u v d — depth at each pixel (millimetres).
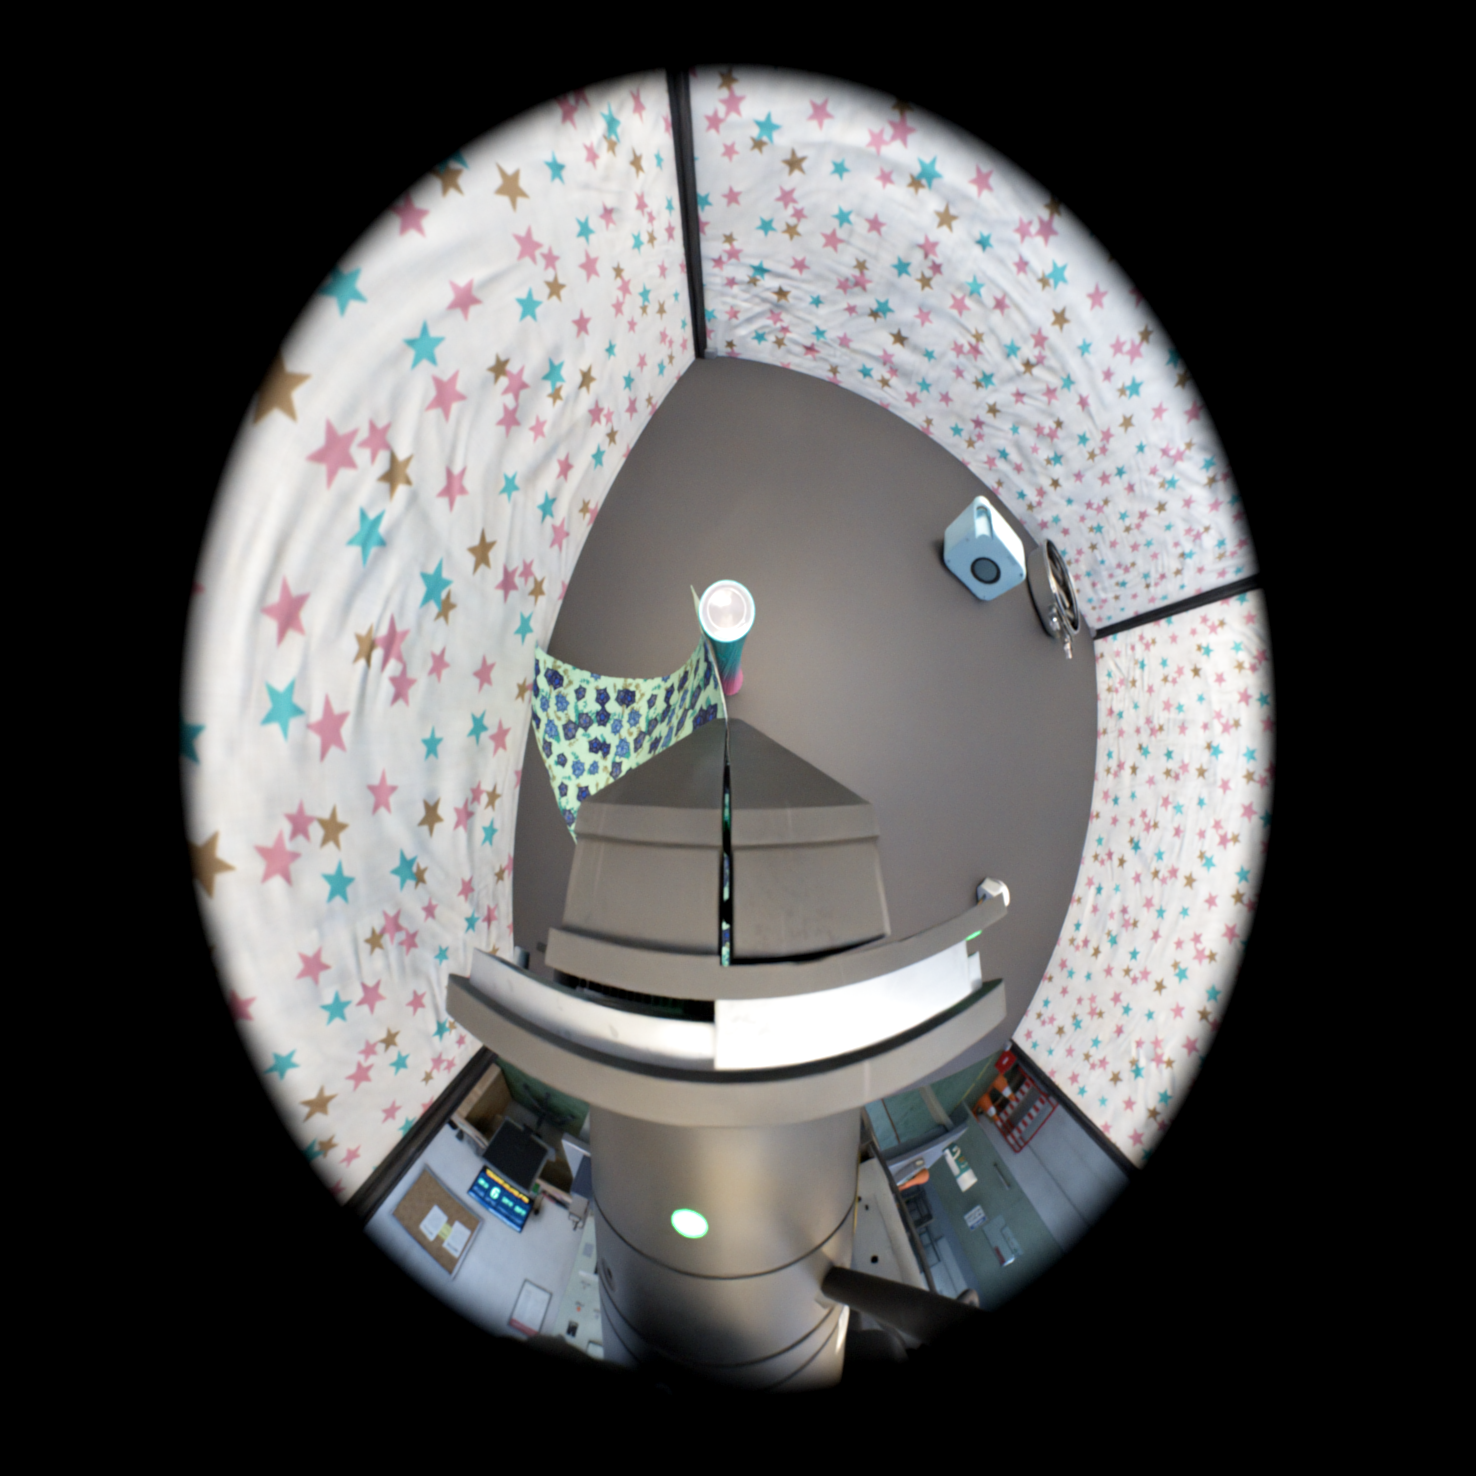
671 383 278
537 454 151
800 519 273
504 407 91
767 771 61
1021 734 261
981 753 262
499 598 180
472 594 147
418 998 81
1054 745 258
